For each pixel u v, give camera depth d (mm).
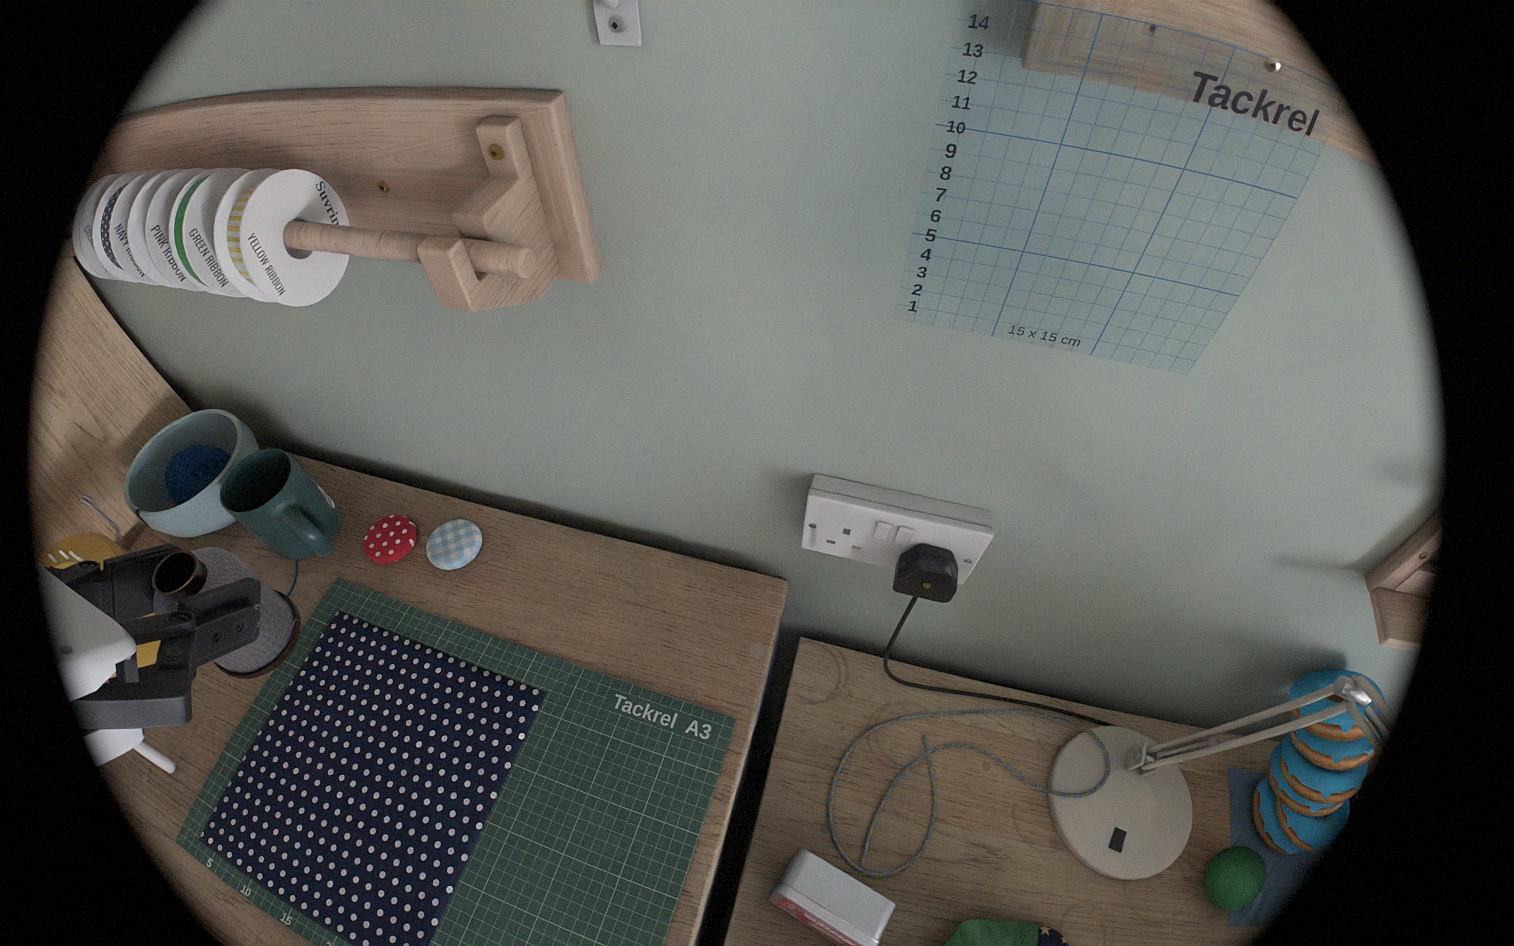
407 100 311
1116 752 616
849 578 627
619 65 287
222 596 243
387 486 702
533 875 461
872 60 257
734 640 584
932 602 619
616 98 302
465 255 289
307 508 610
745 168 314
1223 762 618
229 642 243
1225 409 341
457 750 520
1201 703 640
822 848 592
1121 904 542
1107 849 560
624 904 449
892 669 702
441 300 305
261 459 614
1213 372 325
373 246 311
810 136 292
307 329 544
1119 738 627
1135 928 527
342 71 323
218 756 511
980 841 589
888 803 616
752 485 543
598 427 538
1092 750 620
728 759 519
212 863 449
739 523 601
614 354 456
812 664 708
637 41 272
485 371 519
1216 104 197
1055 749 641
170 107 356
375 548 636
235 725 530
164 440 657
